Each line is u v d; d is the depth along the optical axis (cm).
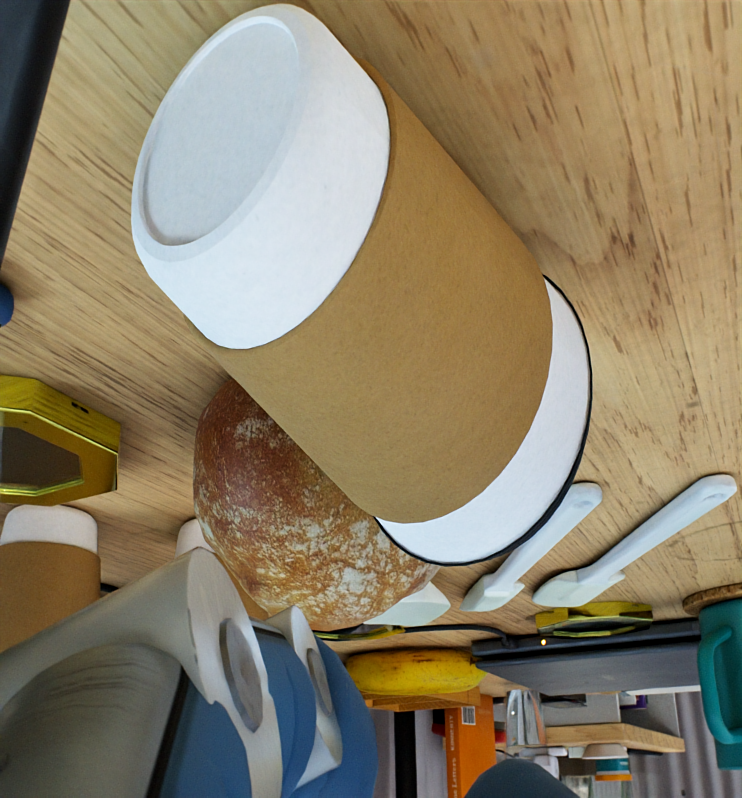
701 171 17.7
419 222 12.6
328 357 12.6
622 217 19.1
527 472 16.3
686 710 312.4
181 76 13.3
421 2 13.7
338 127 11.4
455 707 114.1
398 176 12.2
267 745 6.1
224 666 5.6
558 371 16.4
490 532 17.0
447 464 15.0
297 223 11.2
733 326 23.9
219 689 5.4
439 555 17.9
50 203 18.1
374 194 12.0
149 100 15.5
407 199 12.4
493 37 14.4
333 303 12.0
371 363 12.9
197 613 5.5
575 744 136.0
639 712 201.3
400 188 12.2
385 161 12.2
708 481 35.3
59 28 7.3
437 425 14.3
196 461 25.8
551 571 51.5
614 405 28.7
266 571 24.6
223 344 12.9
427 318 13.1
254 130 11.7
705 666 54.4
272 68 12.0
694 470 35.1
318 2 13.6
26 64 7.1
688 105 16.0
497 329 14.4
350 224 11.7
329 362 12.6
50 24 7.2
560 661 71.6
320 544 24.0
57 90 15.2
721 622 57.4
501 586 50.1
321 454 15.0
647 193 18.3
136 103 15.5
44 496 32.5
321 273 11.8
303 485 23.6
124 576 49.8
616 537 44.6
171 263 11.7
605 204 18.6
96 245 19.5
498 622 67.7
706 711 53.8
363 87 12.2
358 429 13.9
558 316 17.0
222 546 25.5
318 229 11.4
